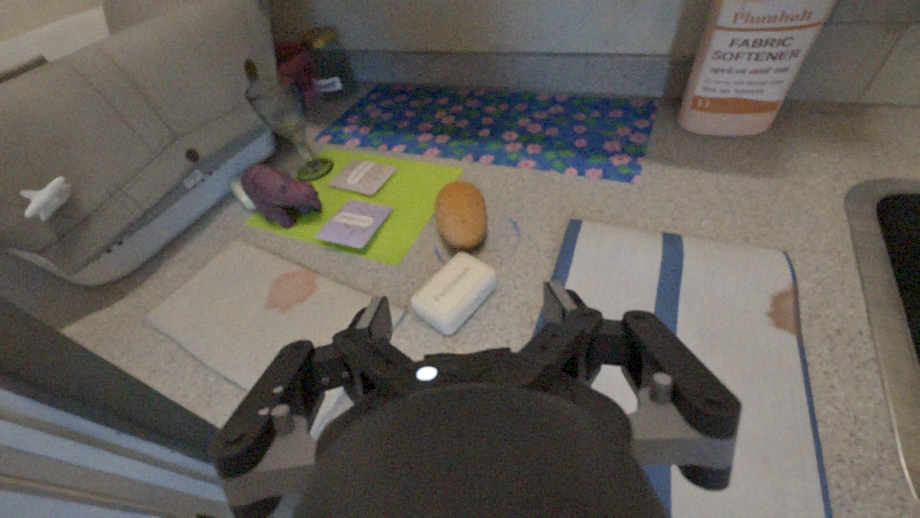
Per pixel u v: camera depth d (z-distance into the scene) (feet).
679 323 1.137
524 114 2.089
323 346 0.500
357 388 0.440
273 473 0.319
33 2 1.965
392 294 1.407
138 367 1.369
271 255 1.624
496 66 2.249
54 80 1.244
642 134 1.802
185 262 1.716
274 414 0.349
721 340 1.083
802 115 1.715
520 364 0.343
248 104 1.827
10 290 1.782
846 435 0.906
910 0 1.417
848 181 1.420
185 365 1.342
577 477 0.171
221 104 1.711
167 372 1.335
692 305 1.168
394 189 1.819
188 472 2.794
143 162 1.491
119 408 2.779
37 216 1.259
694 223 1.403
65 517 2.043
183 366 1.341
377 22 2.418
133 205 1.491
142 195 1.510
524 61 2.158
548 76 2.164
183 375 1.316
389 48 2.520
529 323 1.238
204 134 1.672
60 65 1.266
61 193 1.266
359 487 0.175
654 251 1.296
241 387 1.249
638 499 0.180
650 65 1.908
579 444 0.195
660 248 1.302
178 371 1.330
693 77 1.619
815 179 1.452
